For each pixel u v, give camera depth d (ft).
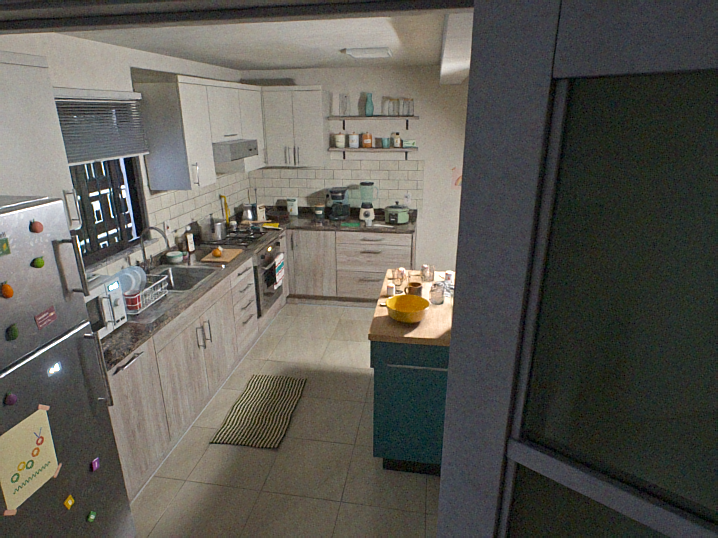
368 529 7.549
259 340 13.846
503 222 1.318
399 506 7.979
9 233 4.857
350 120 15.624
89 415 6.163
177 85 10.029
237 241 12.663
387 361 7.936
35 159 6.508
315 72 15.311
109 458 6.604
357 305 15.983
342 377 11.868
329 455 9.183
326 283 15.680
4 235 4.801
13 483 5.048
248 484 8.489
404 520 7.707
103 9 1.597
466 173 1.357
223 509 7.961
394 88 15.042
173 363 8.843
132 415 7.664
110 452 6.619
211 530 7.563
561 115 1.170
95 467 6.275
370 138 15.300
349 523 7.663
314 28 7.927
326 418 10.290
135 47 9.949
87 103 8.657
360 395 11.108
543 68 1.144
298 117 14.805
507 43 1.187
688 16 0.937
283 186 16.817
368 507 7.968
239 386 11.531
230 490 8.360
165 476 8.698
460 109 14.900
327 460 9.051
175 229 12.218
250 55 11.577
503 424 1.495
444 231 16.314
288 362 12.611
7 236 4.836
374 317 8.360
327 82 15.349
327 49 10.625
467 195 1.373
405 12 1.540
